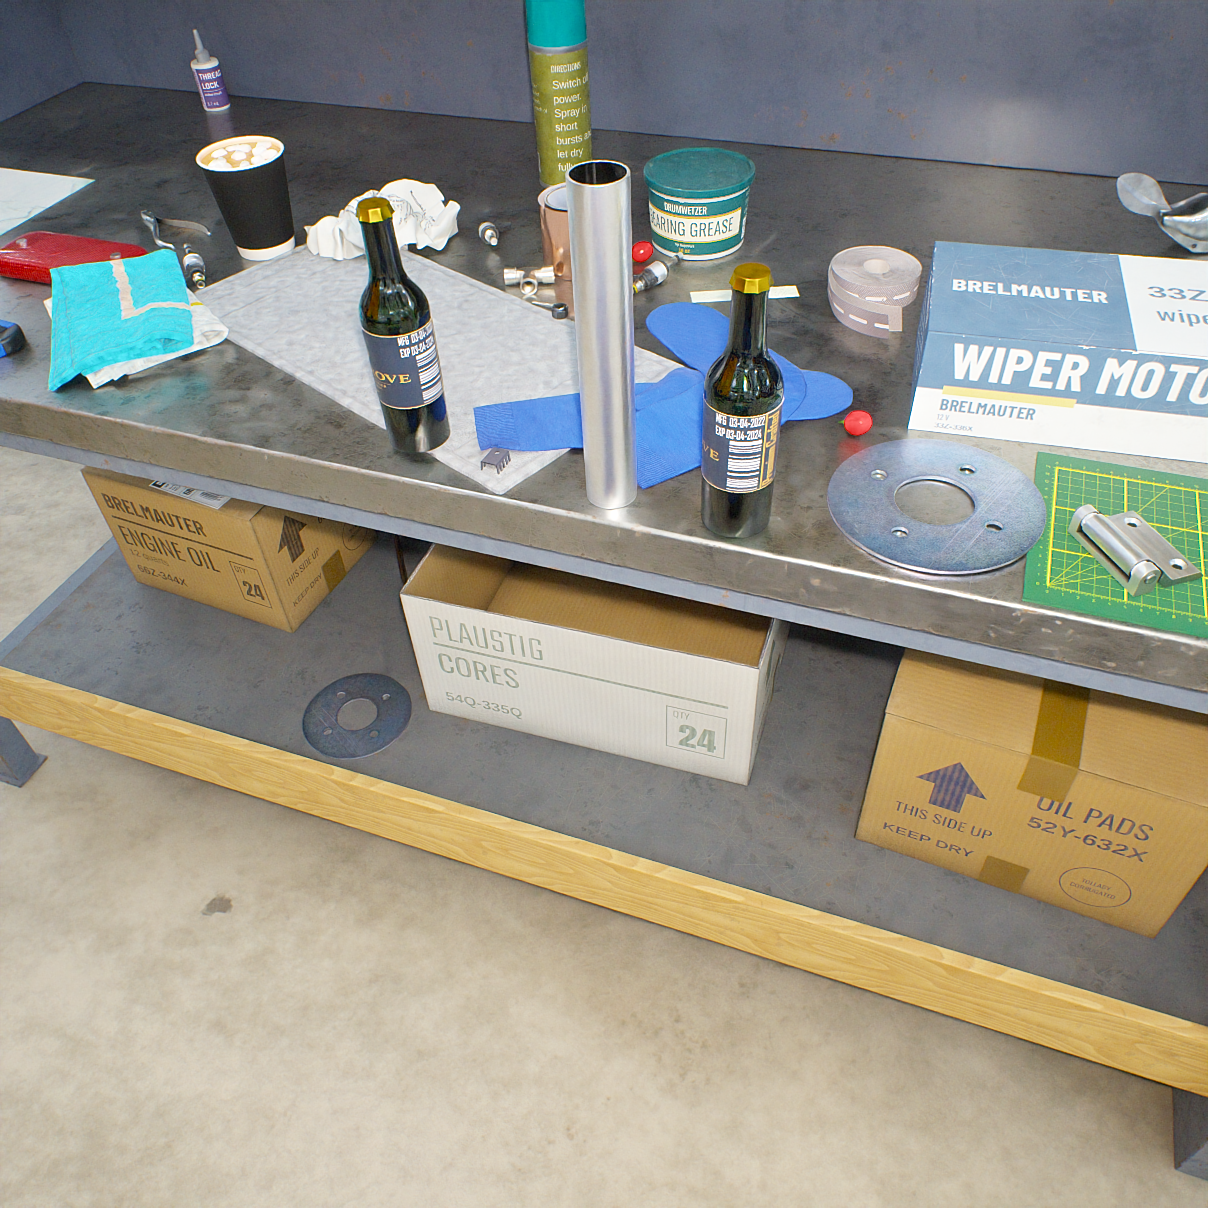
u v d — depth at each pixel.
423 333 0.764
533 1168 1.235
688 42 1.231
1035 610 0.684
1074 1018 1.115
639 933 1.448
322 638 1.597
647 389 0.861
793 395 0.869
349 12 1.354
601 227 0.619
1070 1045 1.157
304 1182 1.235
